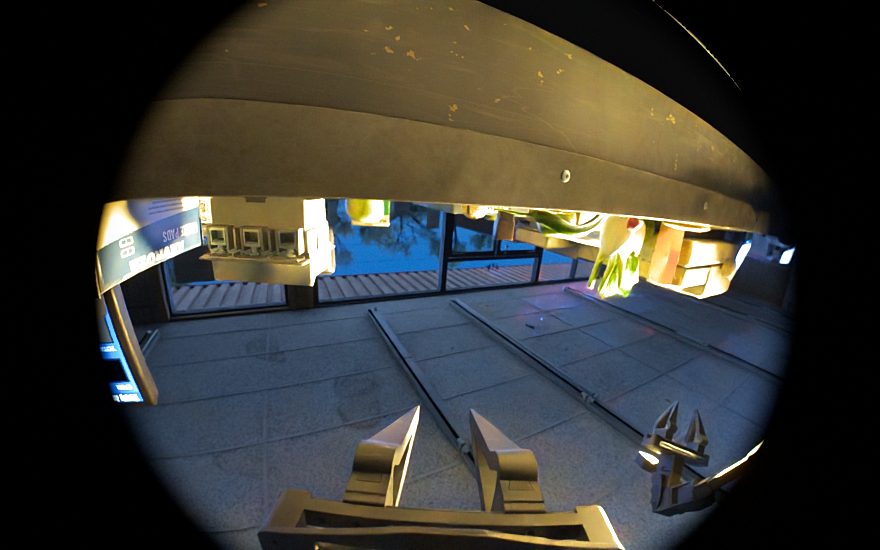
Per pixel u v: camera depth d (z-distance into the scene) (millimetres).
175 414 1928
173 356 2598
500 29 193
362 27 156
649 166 313
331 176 170
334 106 164
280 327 3414
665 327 4046
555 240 994
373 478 137
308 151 161
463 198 214
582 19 987
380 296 4465
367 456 143
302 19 141
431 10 169
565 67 226
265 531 102
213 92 135
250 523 1326
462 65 190
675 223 488
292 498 121
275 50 141
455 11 176
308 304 3954
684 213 368
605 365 3156
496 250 5235
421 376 2654
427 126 187
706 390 2743
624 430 2153
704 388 2776
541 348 3433
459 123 202
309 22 144
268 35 137
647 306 5155
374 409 2286
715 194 402
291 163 159
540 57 213
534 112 226
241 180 150
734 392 2696
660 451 568
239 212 209
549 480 1774
